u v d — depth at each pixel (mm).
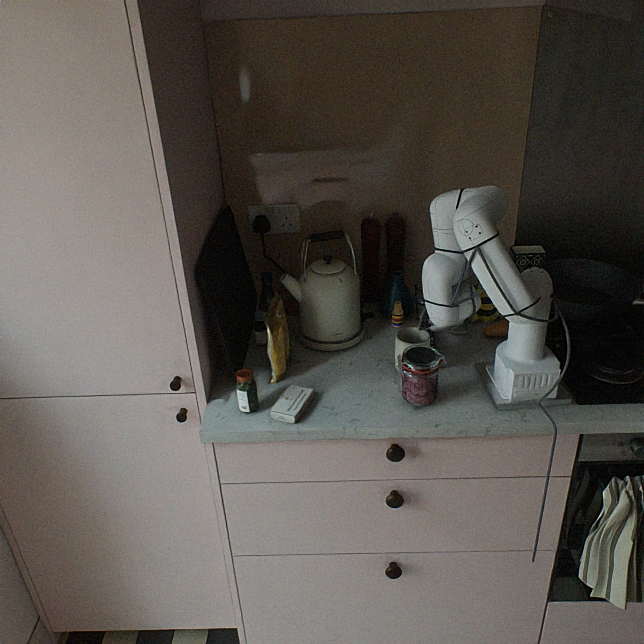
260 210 1777
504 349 1439
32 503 1631
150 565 1746
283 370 1519
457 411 1399
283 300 1896
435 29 1549
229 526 1548
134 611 1846
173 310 1341
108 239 1262
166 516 1650
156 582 1781
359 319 1659
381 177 1735
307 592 1668
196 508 1634
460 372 1529
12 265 1293
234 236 1787
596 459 1421
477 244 1217
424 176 1732
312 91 1624
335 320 1598
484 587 1650
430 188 1748
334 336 1621
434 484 1471
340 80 1610
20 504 1634
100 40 1079
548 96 1627
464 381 1496
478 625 1728
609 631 1733
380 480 1468
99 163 1185
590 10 1254
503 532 1547
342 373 1546
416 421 1374
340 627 1740
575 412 1379
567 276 1786
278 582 1650
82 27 1070
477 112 1646
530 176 1732
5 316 1354
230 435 1376
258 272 1883
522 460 1430
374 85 1615
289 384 1515
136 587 1793
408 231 1813
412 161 1711
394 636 1757
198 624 1873
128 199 1220
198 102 1479
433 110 1644
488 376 1481
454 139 1681
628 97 1626
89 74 1107
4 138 1164
